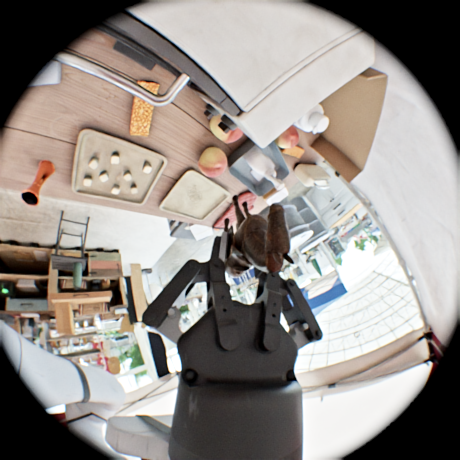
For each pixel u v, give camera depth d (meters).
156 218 1.511
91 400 0.080
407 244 0.404
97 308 0.943
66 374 0.073
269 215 0.093
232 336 0.070
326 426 0.387
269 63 0.081
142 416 0.052
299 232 1.131
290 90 0.110
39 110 0.087
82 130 0.172
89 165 0.235
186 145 0.340
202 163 0.359
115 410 0.107
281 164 0.508
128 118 0.216
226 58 0.072
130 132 0.236
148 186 0.391
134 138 0.261
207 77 0.086
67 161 0.206
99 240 1.349
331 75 0.092
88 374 0.109
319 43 0.057
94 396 0.087
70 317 0.683
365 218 6.317
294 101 0.124
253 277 4.392
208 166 0.357
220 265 0.113
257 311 0.093
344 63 0.074
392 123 0.193
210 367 0.062
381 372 0.432
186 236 1.261
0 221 0.400
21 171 0.133
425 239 0.271
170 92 0.092
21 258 0.707
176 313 0.085
